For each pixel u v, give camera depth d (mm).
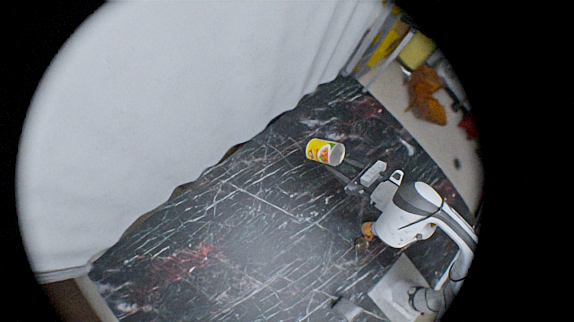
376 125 1151
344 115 1155
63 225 572
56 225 545
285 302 920
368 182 539
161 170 767
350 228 1009
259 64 600
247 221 997
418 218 403
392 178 564
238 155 1072
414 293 810
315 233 997
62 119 335
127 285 905
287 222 1004
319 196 1040
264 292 927
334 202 1036
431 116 1637
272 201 1025
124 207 776
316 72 1001
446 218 369
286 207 1021
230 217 998
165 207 996
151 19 292
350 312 776
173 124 585
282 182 1049
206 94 574
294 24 561
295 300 923
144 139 537
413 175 1090
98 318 1249
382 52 1821
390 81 2129
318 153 668
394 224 447
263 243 977
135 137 510
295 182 1052
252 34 474
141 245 950
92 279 900
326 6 553
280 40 570
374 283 951
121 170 584
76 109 339
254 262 956
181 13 325
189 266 939
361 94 1192
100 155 479
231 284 929
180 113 556
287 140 1103
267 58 602
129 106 410
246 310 906
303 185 1050
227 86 623
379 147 1119
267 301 918
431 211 380
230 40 463
